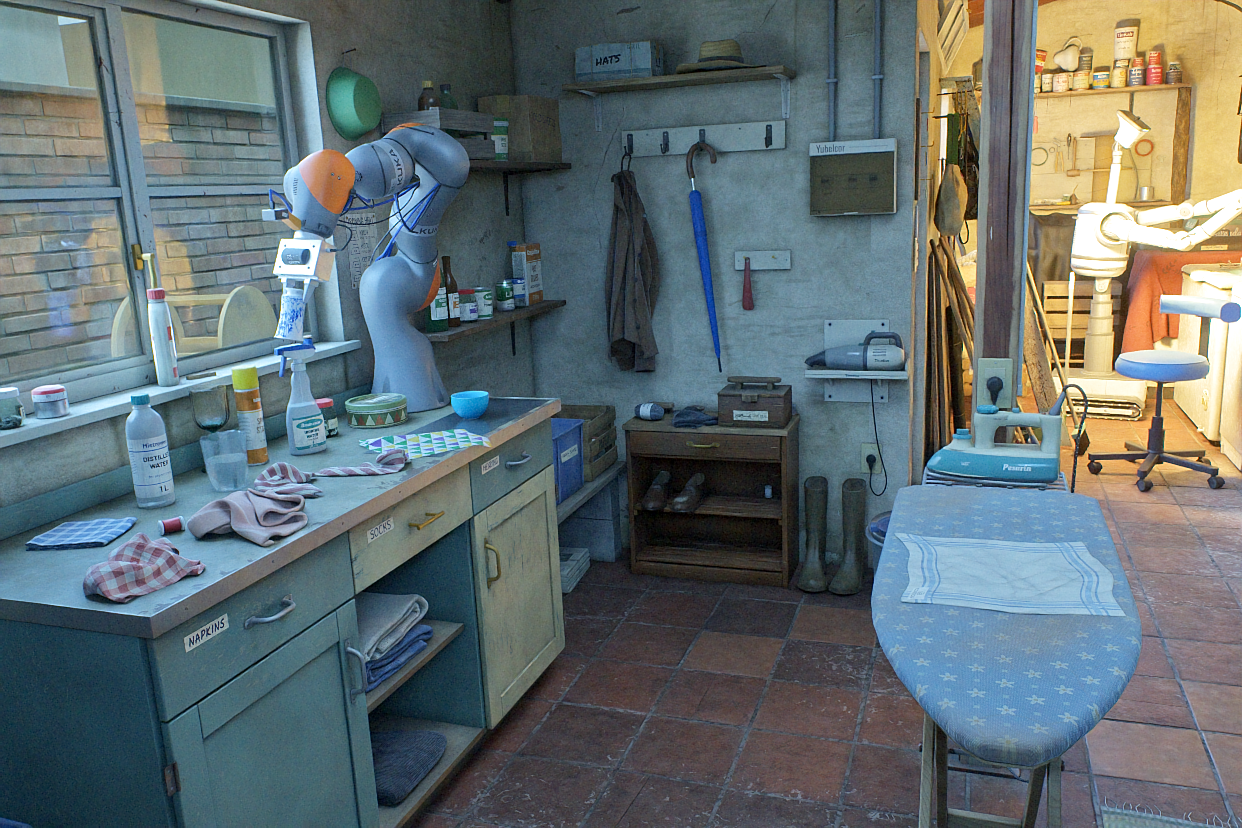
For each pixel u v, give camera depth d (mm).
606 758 2684
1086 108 7567
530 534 2876
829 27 3514
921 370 4814
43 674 1626
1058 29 7511
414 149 2611
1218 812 2343
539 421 2834
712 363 3952
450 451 2404
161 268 4330
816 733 2759
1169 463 5122
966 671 1263
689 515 4114
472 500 2522
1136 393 6046
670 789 2531
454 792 2562
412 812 2326
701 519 4100
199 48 7487
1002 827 2001
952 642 1344
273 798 1833
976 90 7670
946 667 1276
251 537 1805
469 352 3673
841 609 3551
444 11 3428
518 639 2820
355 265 2979
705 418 3757
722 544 4038
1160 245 5622
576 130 3921
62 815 1691
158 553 1654
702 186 3807
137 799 1619
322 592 1942
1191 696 2860
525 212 4070
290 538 1828
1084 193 7683
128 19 7637
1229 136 7305
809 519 3810
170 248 4372
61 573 1702
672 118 3786
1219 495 4589
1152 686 2926
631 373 4075
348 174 2352
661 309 3971
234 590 1673
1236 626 3281
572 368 4157
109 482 2123
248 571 1704
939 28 4961
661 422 3832
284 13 2646
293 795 1888
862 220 3642
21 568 1736
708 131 3733
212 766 1681
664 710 2917
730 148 3720
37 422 1980
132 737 1590
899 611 1448
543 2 3850
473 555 2560
